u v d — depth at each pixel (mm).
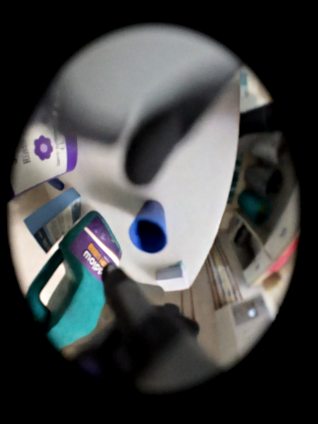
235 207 1060
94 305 112
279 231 317
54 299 70
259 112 204
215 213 149
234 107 66
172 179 137
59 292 82
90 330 86
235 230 1023
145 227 169
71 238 117
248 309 304
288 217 241
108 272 81
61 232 148
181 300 700
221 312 451
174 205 157
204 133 96
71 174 160
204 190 135
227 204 1071
